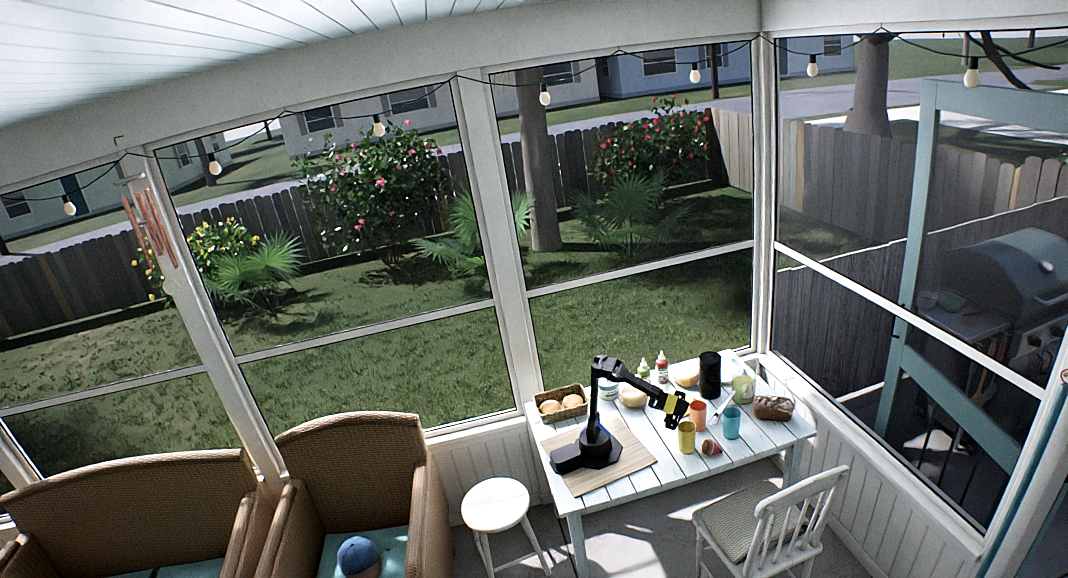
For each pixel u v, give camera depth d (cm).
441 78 191.0
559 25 189.2
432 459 234.9
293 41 154.7
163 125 171.3
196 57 133.8
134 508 214.8
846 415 213.1
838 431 211.8
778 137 226.0
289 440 223.4
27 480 210.7
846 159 559.3
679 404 182.4
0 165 160.6
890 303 175.4
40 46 70.4
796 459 205.3
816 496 241.5
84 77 108.4
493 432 252.4
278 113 182.7
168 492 216.3
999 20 109.0
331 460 228.4
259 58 171.0
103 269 722.1
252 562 199.1
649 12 193.8
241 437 230.1
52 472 353.3
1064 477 117.9
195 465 215.8
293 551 204.9
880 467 187.1
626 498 185.9
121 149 170.4
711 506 201.0
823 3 165.8
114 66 107.2
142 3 65.7
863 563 208.6
